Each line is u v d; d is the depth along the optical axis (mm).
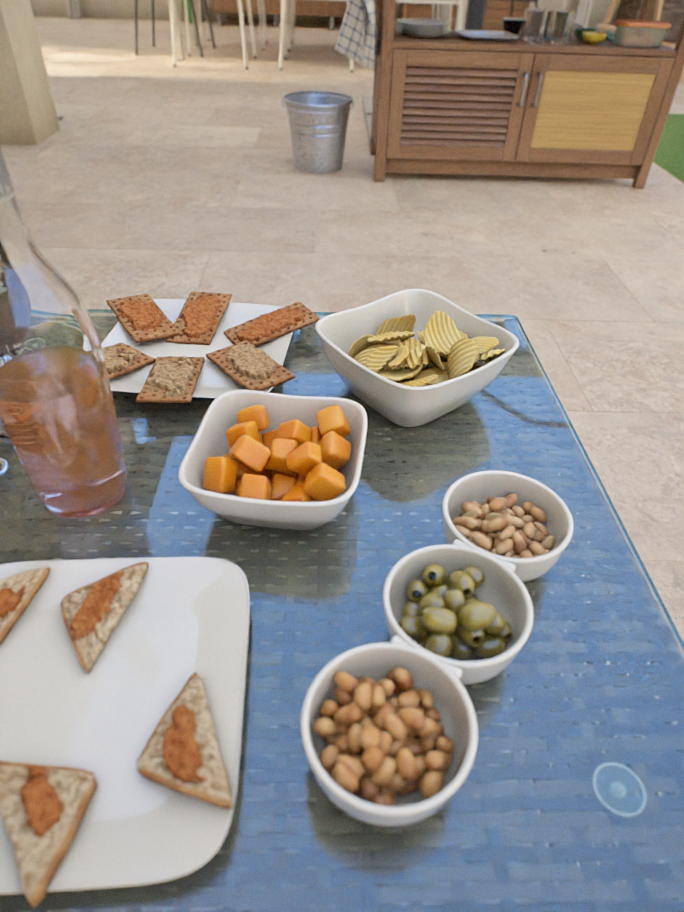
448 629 378
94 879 300
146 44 5334
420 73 2217
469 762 317
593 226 2141
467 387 584
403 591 432
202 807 329
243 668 387
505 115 2308
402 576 425
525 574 433
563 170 2463
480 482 495
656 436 1227
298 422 519
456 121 2321
